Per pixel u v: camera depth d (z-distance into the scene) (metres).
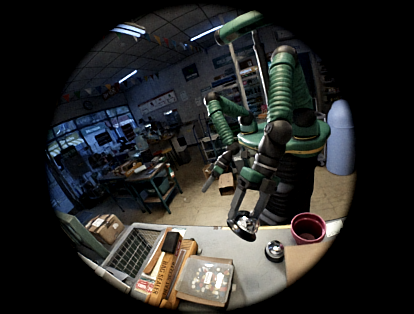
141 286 0.580
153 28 2.119
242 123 0.944
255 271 0.517
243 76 3.689
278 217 0.948
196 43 3.523
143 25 1.901
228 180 2.333
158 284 0.461
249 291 0.452
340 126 1.482
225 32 0.640
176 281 0.526
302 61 5.613
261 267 0.523
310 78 5.297
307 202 1.042
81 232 0.778
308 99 0.519
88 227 1.040
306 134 0.633
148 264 0.686
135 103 5.794
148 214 2.498
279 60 0.365
